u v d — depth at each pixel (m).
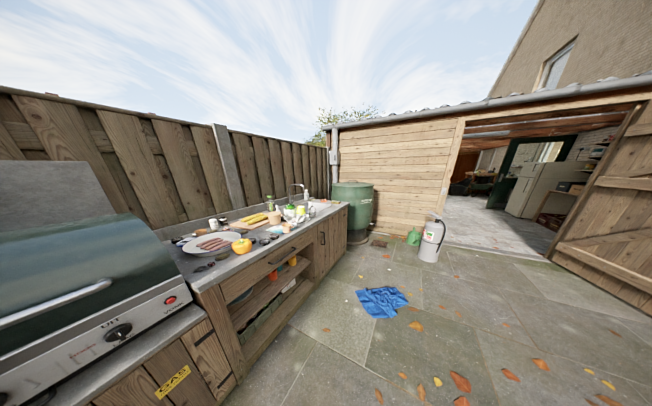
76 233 0.460
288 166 1.864
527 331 1.092
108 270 0.440
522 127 2.617
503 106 1.628
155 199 0.936
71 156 0.688
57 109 0.646
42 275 0.372
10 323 0.299
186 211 1.076
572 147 3.126
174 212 1.022
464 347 1.004
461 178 8.197
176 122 0.959
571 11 3.771
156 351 0.497
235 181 1.312
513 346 1.005
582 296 1.366
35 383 0.351
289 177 1.909
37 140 0.630
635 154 1.299
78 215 0.685
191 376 0.621
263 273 0.868
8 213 0.564
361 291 1.467
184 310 0.620
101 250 0.451
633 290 1.241
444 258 1.959
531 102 1.538
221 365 0.730
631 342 1.013
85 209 0.697
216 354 0.699
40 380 0.356
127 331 0.452
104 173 0.768
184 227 1.017
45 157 0.657
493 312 1.237
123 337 0.436
